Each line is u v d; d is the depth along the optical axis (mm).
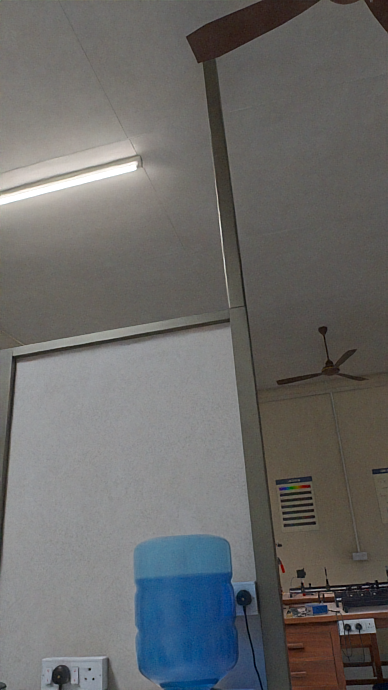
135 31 2261
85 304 4616
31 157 2925
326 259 4174
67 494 1719
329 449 6758
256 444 1591
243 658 1392
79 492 1710
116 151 2931
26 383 1938
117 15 2186
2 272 4030
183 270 4190
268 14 1717
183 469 1648
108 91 2548
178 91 2577
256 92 2613
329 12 2232
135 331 1870
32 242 3690
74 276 4162
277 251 4018
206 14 2209
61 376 1908
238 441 1636
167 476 1652
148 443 1714
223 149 2103
